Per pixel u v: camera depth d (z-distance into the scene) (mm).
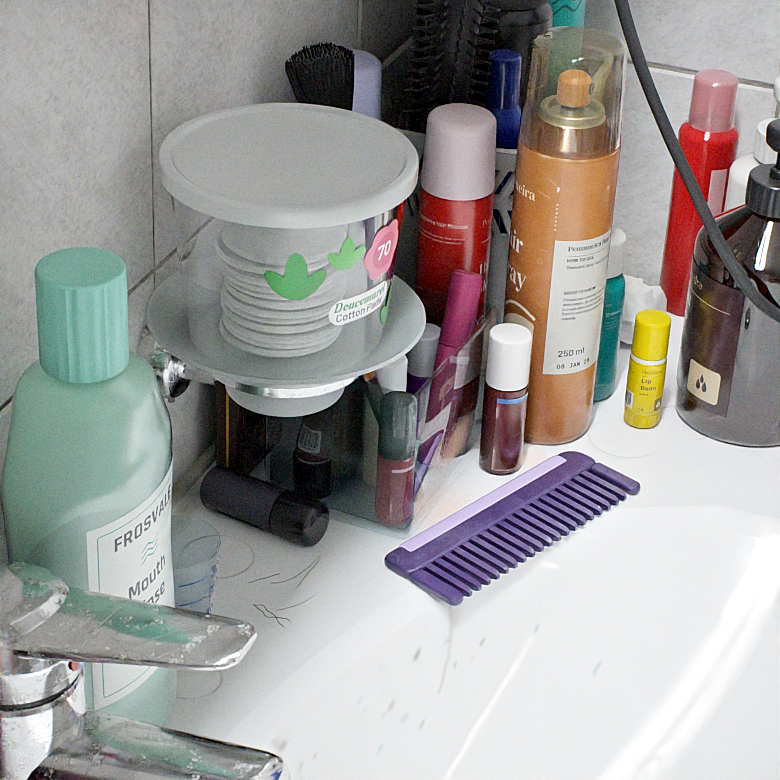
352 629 943
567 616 1010
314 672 916
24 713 740
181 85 933
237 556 989
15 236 817
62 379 770
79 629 724
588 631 1013
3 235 807
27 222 823
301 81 996
